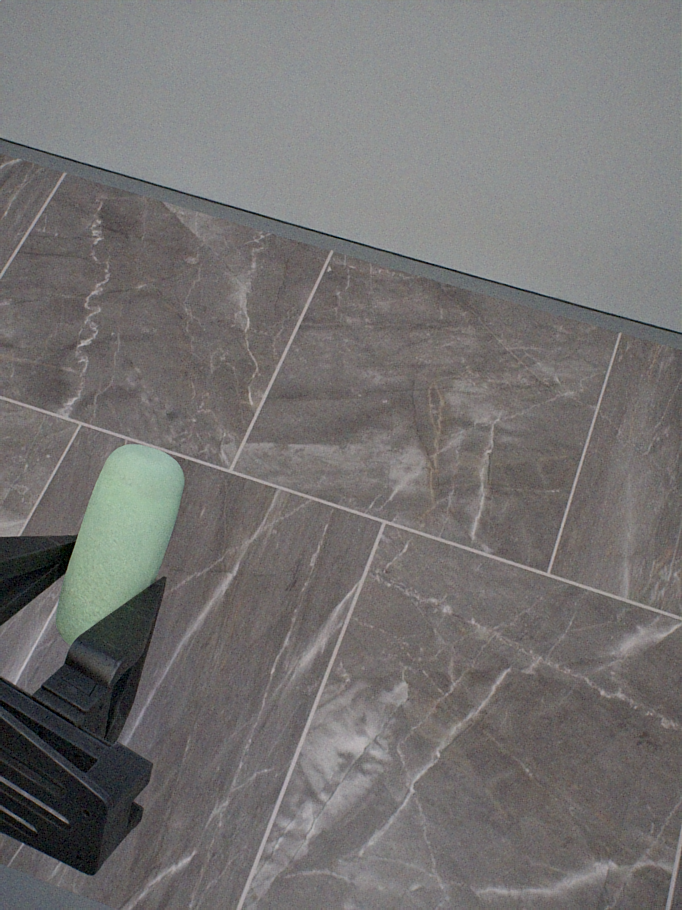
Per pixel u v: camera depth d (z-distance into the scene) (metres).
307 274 0.882
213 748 0.706
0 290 0.873
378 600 0.753
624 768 0.702
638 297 0.839
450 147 0.774
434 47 0.707
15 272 0.881
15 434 0.813
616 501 0.789
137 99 0.845
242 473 0.798
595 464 0.803
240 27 0.749
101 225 0.904
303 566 0.764
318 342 0.852
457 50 0.703
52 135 0.919
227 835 0.682
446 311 0.866
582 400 0.828
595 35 0.660
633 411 0.824
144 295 0.872
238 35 0.755
